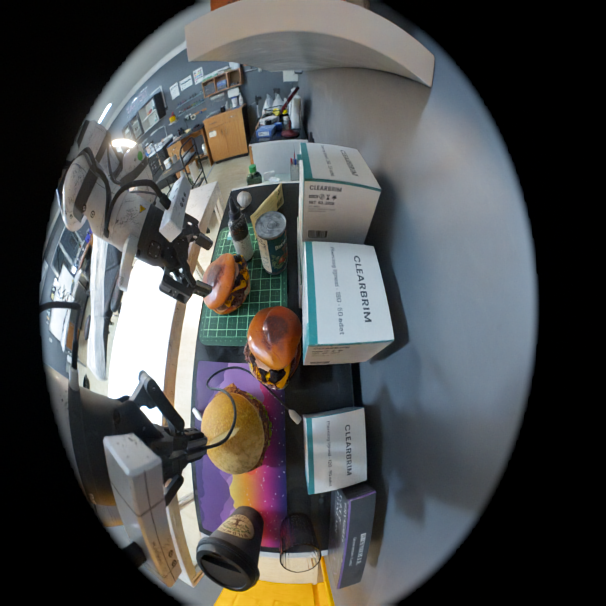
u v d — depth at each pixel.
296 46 0.075
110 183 0.084
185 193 0.181
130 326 0.344
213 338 0.339
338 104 0.280
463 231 0.067
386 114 0.128
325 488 0.170
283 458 0.251
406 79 0.058
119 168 0.174
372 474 0.207
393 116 0.116
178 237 0.225
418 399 0.132
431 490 0.067
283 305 0.363
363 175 0.155
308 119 0.763
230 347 0.335
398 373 0.181
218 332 0.344
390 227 0.191
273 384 0.265
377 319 0.150
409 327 0.162
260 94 1.936
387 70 0.072
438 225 0.099
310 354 0.169
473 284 0.063
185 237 0.245
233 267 0.328
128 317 0.356
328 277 0.168
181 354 1.289
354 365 0.358
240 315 0.357
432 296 0.119
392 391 0.192
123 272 0.128
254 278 0.391
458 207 0.067
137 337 0.331
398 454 0.149
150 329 0.340
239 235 0.332
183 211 0.174
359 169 0.161
